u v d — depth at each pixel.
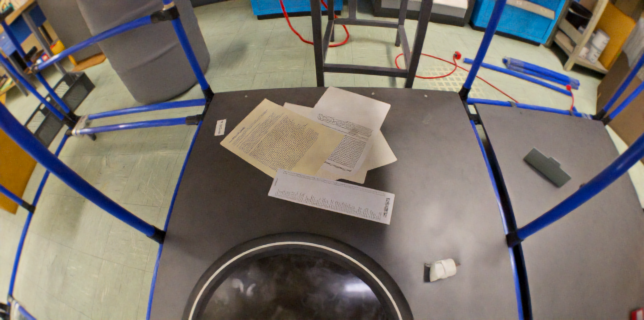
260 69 1.127
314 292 0.448
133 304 0.573
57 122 1.008
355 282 0.457
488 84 1.042
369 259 0.474
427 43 1.227
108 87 1.203
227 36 1.348
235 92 0.813
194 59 0.675
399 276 0.487
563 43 1.167
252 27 1.386
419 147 0.662
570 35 1.049
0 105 0.139
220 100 0.796
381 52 1.171
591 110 0.969
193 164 0.659
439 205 0.569
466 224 0.538
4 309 0.332
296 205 0.585
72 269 0.609
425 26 0.696
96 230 0.702
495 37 1.319
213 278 0.457
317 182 0.614
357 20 1.109
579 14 1.060
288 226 0.558
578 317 0.364
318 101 0.767
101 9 0.571
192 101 0.830
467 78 0.713
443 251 0.509
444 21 1.355
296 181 0.617
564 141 0.661
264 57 1.182
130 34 0.703
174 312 0.446
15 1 0.920
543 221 0.389
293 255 0.490
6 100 1.637
